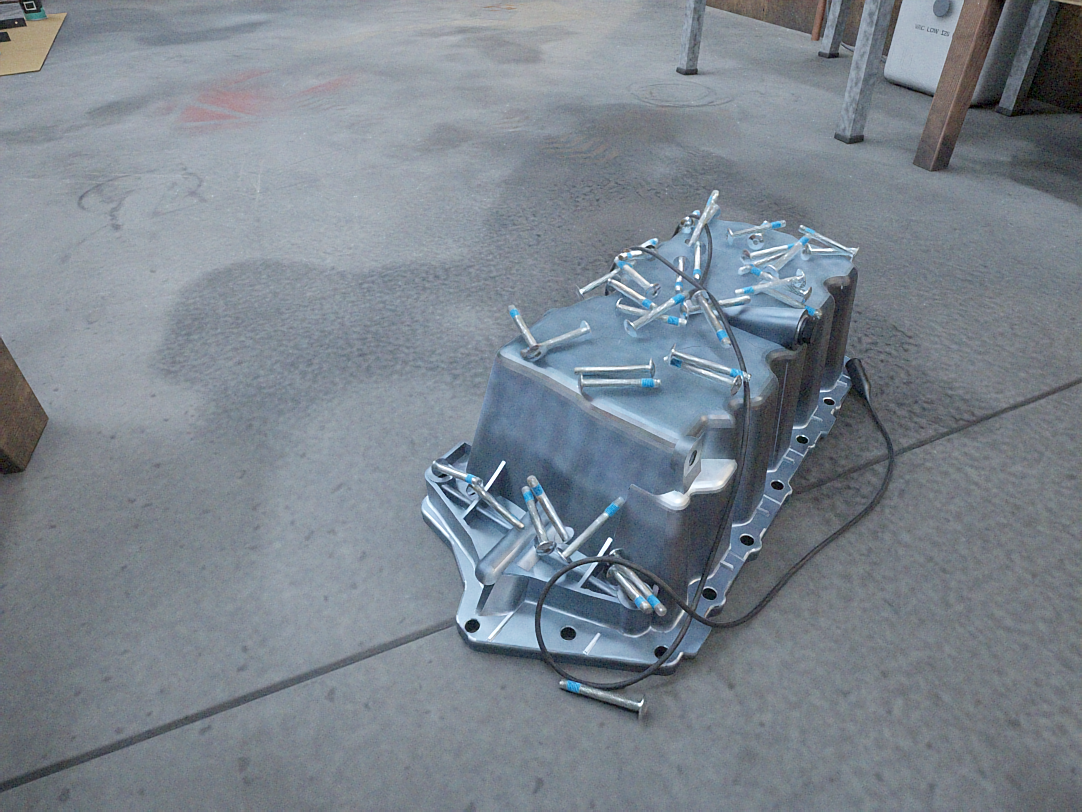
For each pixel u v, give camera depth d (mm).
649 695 399
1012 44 1245
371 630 434
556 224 900
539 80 1471
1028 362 655
